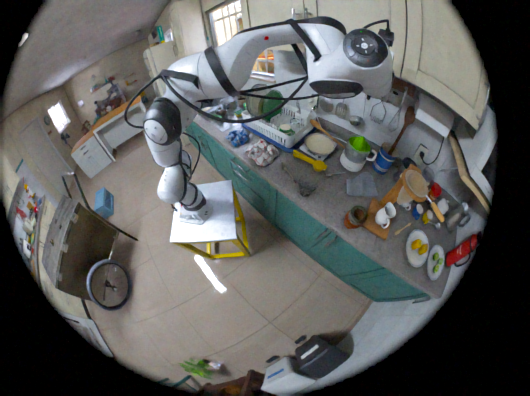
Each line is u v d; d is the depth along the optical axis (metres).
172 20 1.262
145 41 4.099
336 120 0.906
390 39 0.177
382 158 0.597
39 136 1.065
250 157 0.867
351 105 0.763
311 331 0.509
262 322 0.667
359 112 0.740
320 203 0.605
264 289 0.914
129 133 2.737
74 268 0.337
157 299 0.785
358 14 0.279
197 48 1.493
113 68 3.740
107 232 0.895
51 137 1.552
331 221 0.531
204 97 0.300
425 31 0.117
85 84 3.116
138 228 1.404
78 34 0.762
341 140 0.890
